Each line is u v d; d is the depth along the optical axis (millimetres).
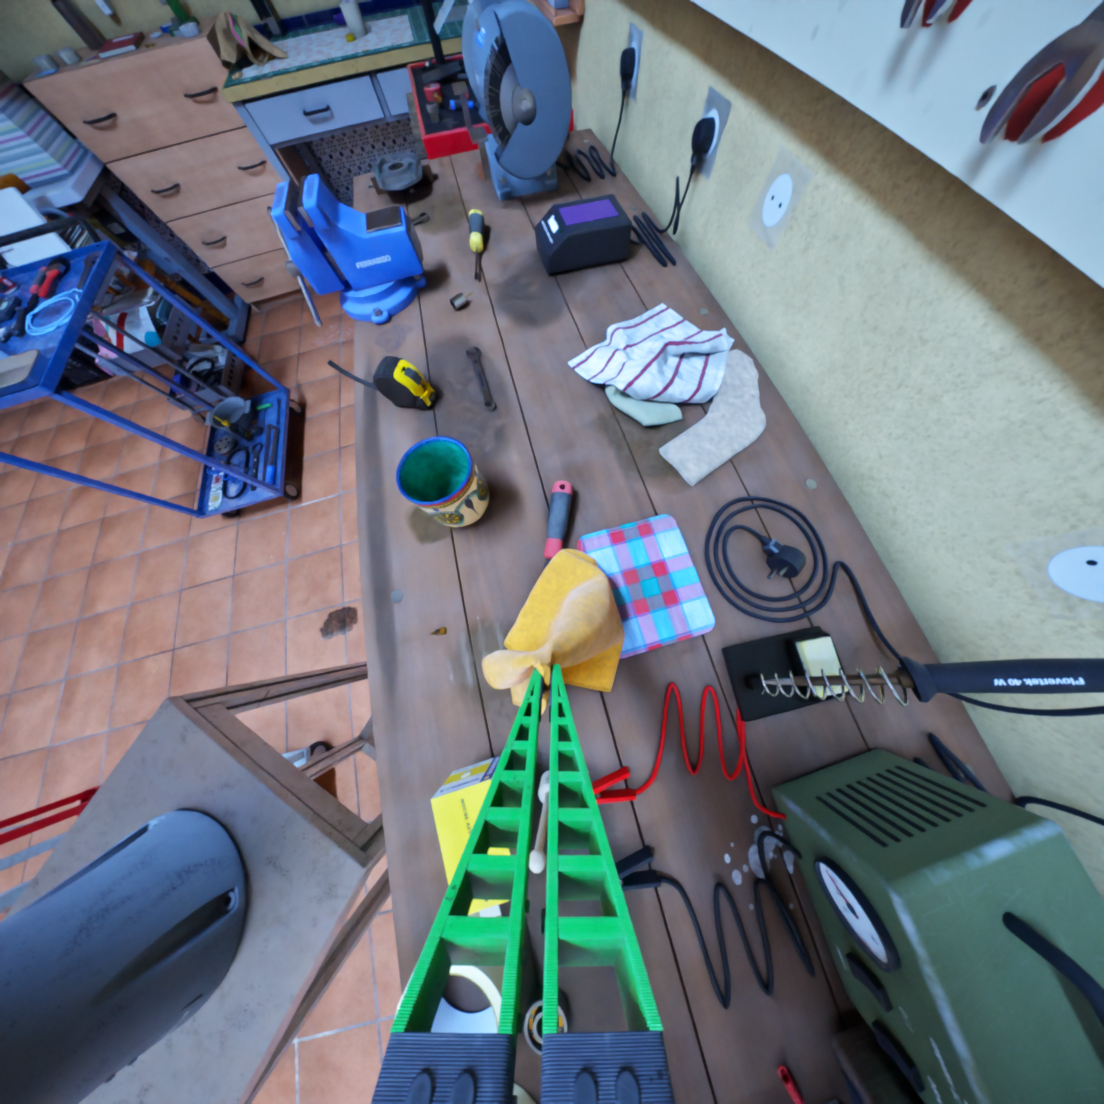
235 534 1380
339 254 420
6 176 960
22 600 1325
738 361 419
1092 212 148
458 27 1066
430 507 287
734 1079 212
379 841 369
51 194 1064
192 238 1479
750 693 288
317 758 799
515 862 74
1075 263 158
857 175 267
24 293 809
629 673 311
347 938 482
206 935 286
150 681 1183
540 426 409
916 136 202
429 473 341
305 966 302
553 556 332
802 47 247
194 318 1068
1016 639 248
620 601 330
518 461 393
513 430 409
